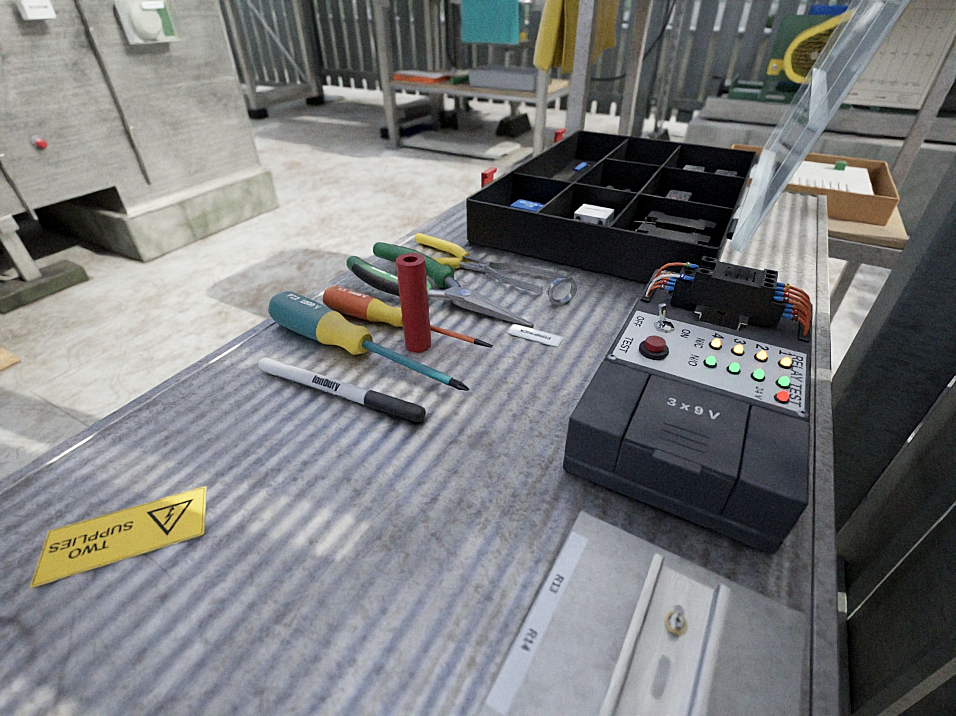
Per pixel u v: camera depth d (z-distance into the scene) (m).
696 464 0.250
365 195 2.165
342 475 0.306
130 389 1.129
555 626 0.221
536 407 0.355
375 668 0.219
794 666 0.208
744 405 0.285
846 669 0.464
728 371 0.308
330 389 0.357
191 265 1.628
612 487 0.290
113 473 0.307
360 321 0.443
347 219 1.945
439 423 0.342
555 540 0.269
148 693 0.211
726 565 0.257
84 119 1.408
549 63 0.884
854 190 0.830
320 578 0.252
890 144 1.705
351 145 2.837
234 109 1.788
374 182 2.307
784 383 0.295
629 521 0.280
